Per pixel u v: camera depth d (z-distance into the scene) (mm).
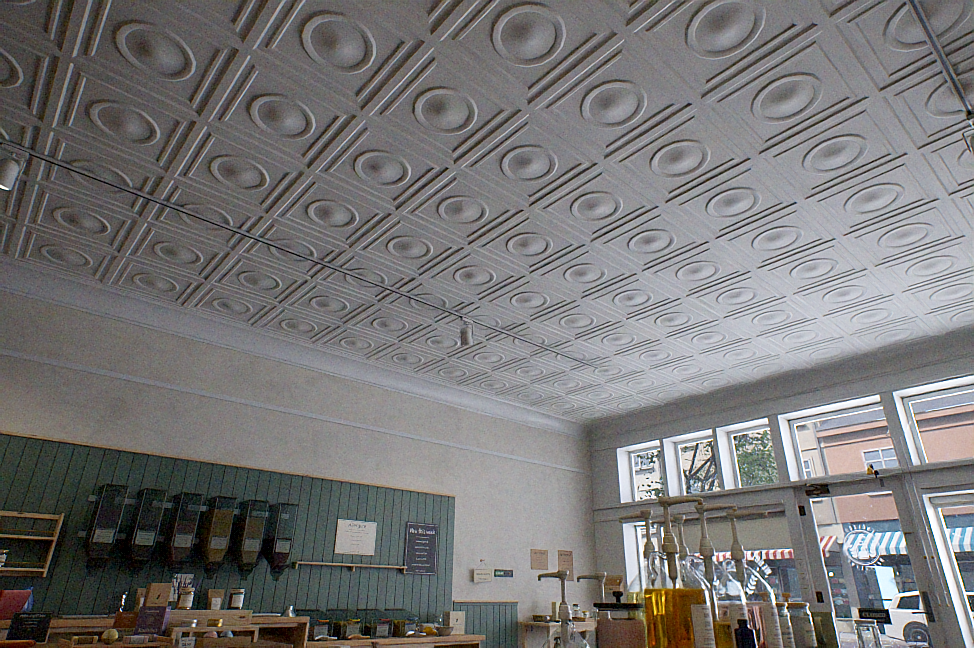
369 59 2698
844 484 5916
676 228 3912
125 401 4714
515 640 6517
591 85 2833
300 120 3054
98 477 4408
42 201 3699
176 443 4867
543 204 3690
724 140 3164
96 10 2490
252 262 4366
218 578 4733
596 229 3940
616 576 7502
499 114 3001
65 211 3801
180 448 4875
